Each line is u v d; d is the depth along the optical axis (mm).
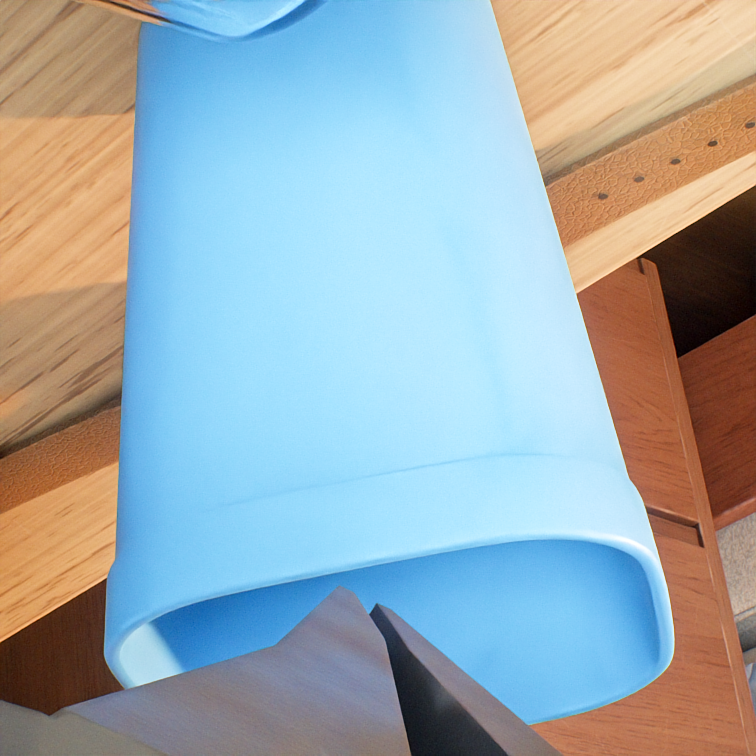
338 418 215
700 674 1275
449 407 213
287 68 242
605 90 307
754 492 1436
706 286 1818
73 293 340
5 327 347
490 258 226
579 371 224
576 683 257
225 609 263
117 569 218
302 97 240
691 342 1910
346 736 120
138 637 231
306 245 228
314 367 219
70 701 1168
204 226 234
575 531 205
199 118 243
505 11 287
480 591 266
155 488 219
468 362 217
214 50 248
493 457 209
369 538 206
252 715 114
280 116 239
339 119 237
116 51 284
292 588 269
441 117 238
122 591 215
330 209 230
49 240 325
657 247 1746
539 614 262
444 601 266
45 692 1189
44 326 348
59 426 378
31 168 306
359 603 171
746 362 1473
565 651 259
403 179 231
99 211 319
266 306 225
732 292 1834
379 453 212
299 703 123
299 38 245
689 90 310
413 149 234
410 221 228
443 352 217
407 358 217
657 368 1405
